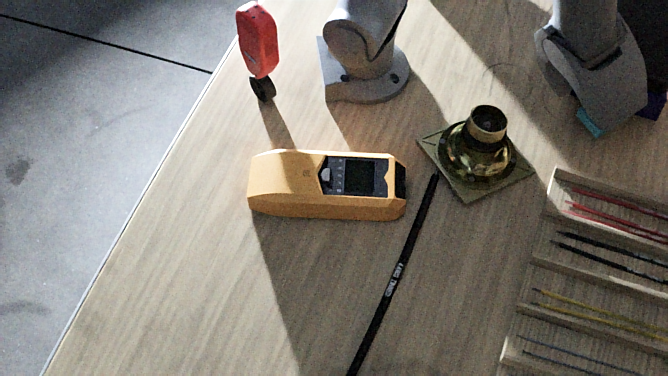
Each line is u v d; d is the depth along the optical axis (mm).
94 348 793
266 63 885
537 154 922
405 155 921
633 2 923
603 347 783
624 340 772
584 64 798
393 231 867
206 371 781
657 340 786
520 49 1011
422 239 862
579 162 916
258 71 900
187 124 946
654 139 935
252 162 885
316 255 852
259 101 964
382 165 871
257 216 877
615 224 862
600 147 928
